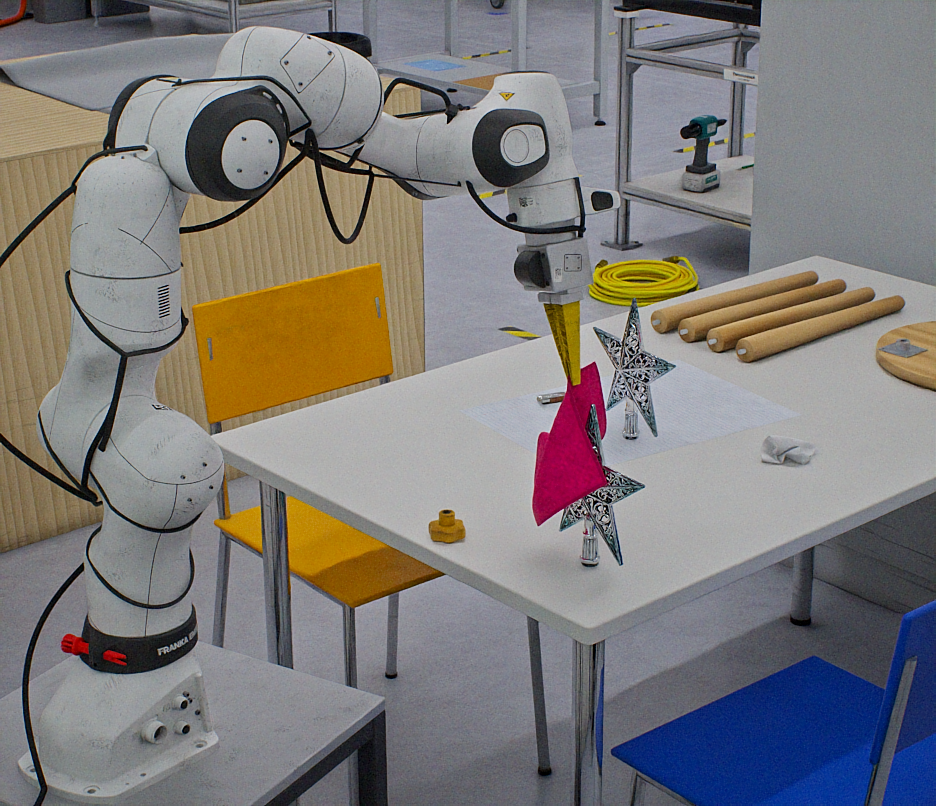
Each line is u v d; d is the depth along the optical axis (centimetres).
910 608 376.7
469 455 267.2
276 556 278.2
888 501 252.5
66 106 431.8
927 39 341.7
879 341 305.6
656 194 611.1
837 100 360.4
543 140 216.2
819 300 323.1
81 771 195.2
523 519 246.4
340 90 194.8
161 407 191.5
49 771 197.4
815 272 340.9
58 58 467.1
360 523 248.6
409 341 472.1
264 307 312.7
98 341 187.0
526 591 226.7
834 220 367.8
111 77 462.1
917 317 324.1
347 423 279.2
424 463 264.5
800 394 289.2
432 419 280.4
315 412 283.5
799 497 252.4
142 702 196.8
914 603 375.6
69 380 191.8
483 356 306.8
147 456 185.5
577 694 230.3
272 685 216.1
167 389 426.8
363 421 279.9
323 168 439.9
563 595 225.7
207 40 491.7
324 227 444.7
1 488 404.7
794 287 336.7
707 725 250.2
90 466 191.3
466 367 301.9
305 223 440.6
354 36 808.4
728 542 239.3
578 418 226.5
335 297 321.4
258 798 194.3
